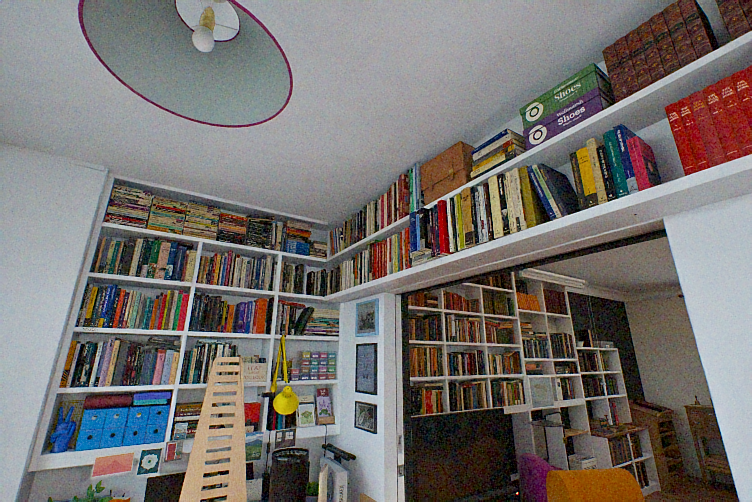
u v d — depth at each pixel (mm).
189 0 1125
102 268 2056
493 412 3032
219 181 2283
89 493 1617
